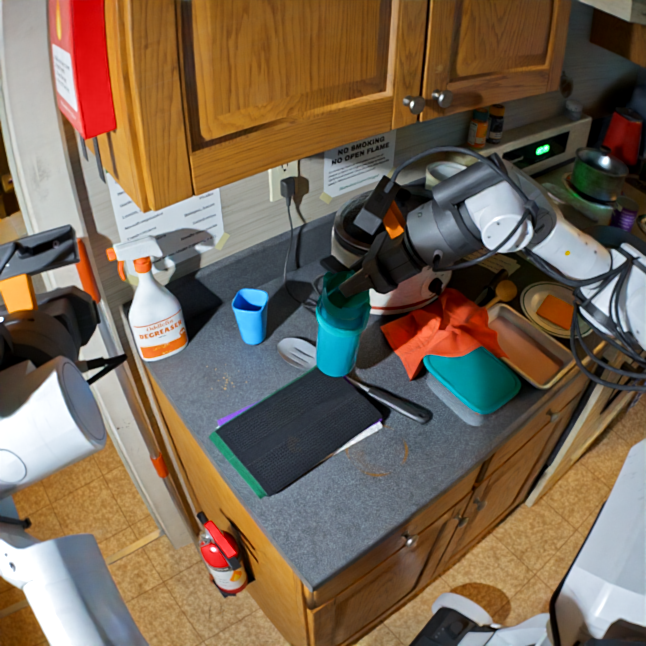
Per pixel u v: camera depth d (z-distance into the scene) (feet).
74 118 1.871
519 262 4.354
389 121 2.505
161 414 4.053
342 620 3.708
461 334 3.394
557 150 5.419
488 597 5.194
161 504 4.846
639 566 1.178
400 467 2.980
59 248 1.298
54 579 0.814
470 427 3.179
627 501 1.424
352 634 4.339
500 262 4.337
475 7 2.366
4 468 0.916
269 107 2.055
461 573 5.415
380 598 3.994
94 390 3.700
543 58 2.995
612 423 6.845
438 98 2.527
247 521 3.046
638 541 1.243
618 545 1.279
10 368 1.049
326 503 2.811
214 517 4.278
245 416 3.102
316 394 3.233
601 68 5.568
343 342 2.855
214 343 3.620
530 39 2.783
